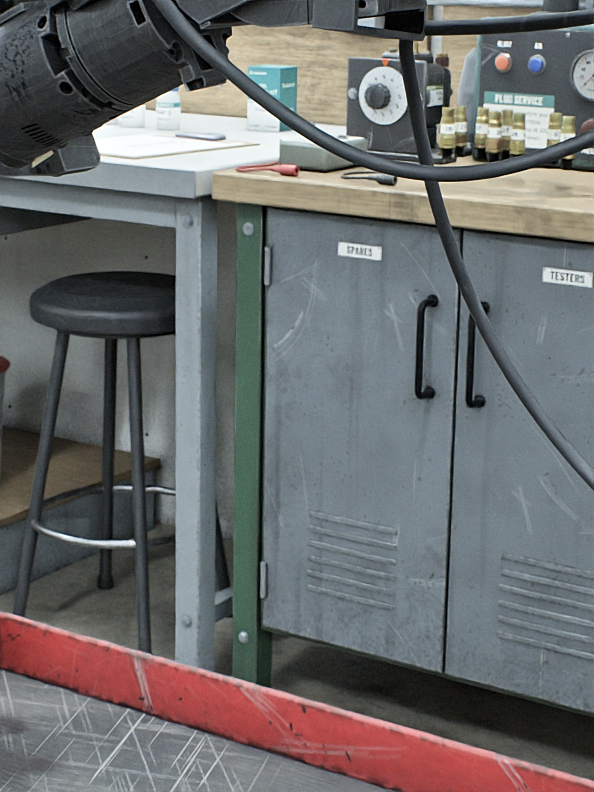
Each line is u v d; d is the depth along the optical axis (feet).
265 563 9.320
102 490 11.253
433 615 8.822
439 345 8.488
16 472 12.256
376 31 2.174
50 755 2.929
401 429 8.703
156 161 9.299
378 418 8.764
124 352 12.740
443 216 2.506
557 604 8.420
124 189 9.242
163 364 12.564
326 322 8.818
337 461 8.953
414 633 8.908
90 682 3.161
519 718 9.724
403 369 8.626
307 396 8.973
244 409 9.284
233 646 9.655
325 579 9.145
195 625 9.774
